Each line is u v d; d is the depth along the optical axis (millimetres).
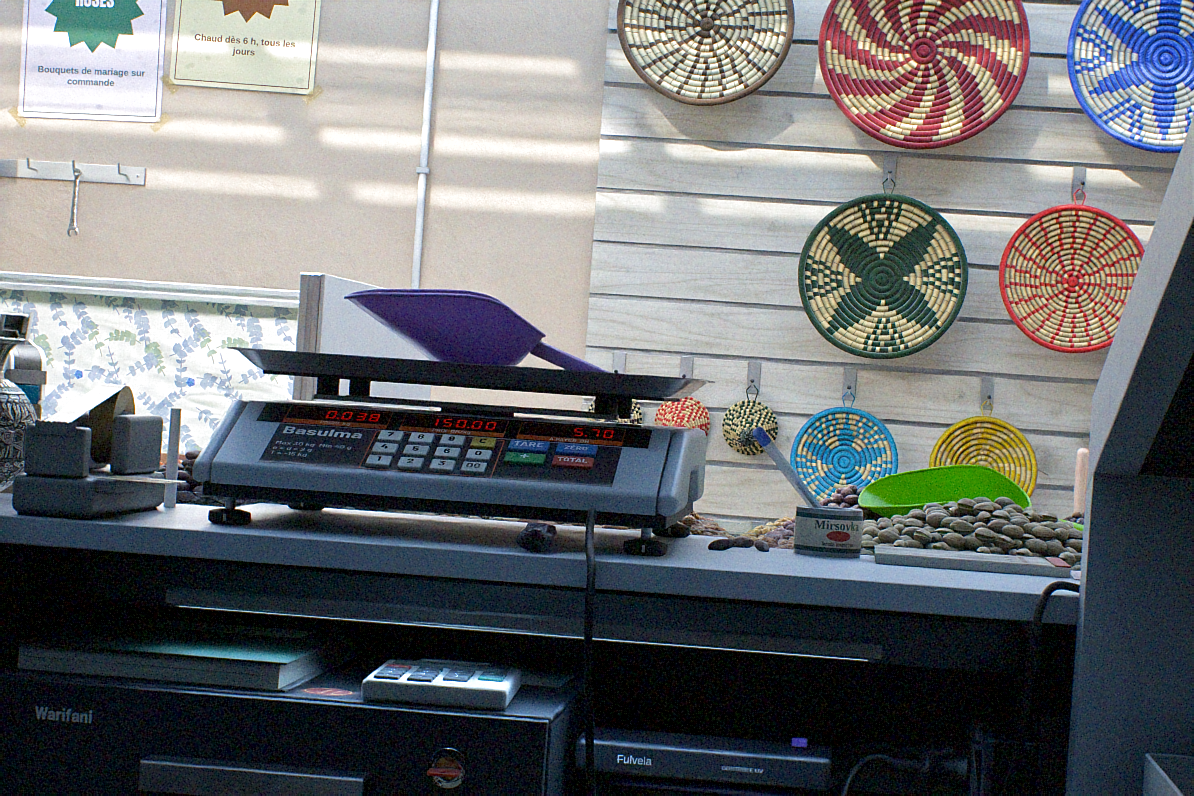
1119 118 4956
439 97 5179
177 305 4537
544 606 2080
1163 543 1707
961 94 5007
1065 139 5034
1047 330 4969
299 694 1842
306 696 1833
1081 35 4966
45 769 1835
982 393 5044
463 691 1825
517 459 1888
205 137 5225
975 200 5051
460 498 1860
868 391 5068
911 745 1987
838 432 5034
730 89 5023
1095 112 4951
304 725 1816
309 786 1789
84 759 1832
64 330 4561
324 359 1965
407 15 5186
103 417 1943
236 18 5218
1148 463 1682
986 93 4988
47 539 1826
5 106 5268
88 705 1832
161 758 1811
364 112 5194
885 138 4979
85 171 5244
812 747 1934
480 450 1901
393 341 4126
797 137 5086
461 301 1999
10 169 5259
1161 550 1707
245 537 1811
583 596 2077
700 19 5082
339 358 1962
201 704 1824
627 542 1871
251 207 5215
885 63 5040
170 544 1817
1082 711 1711
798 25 5088
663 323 5110
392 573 1862
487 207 5168
